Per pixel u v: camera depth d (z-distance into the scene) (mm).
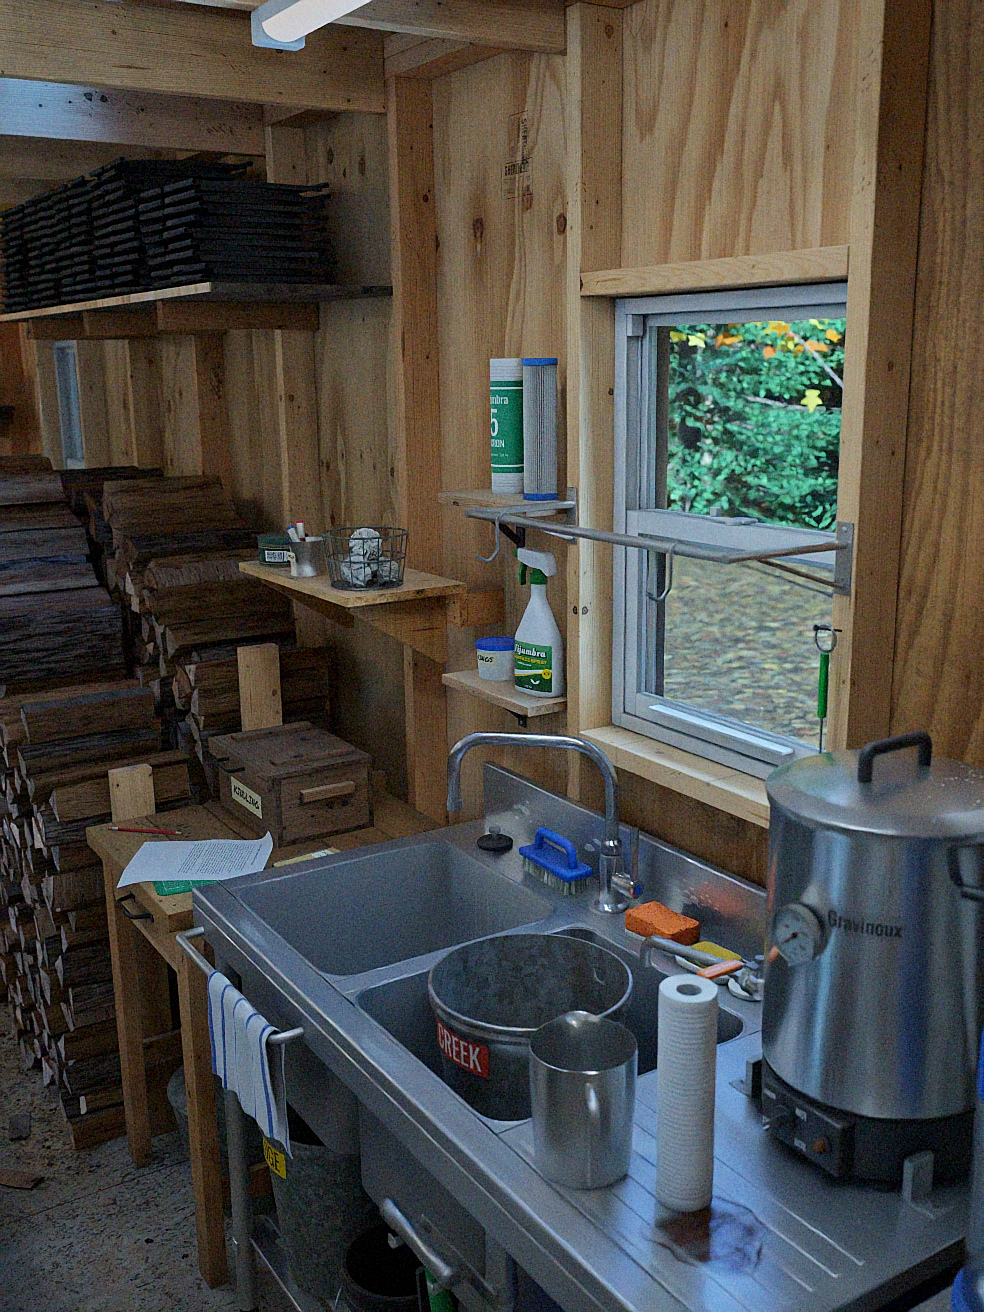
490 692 2395
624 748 2209
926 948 1352
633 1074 1428
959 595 1686
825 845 1372
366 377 3010
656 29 2026
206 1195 2509
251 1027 1919
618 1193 1422
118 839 2726
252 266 2762
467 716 2823
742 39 1876
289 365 3200
